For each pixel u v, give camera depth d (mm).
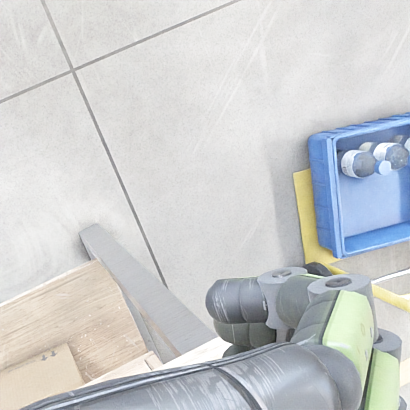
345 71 1545
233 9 1424
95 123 1413
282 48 1483
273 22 1459
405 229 1633
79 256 1493
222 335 181
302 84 1523
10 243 1439
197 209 1542
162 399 92
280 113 1529
